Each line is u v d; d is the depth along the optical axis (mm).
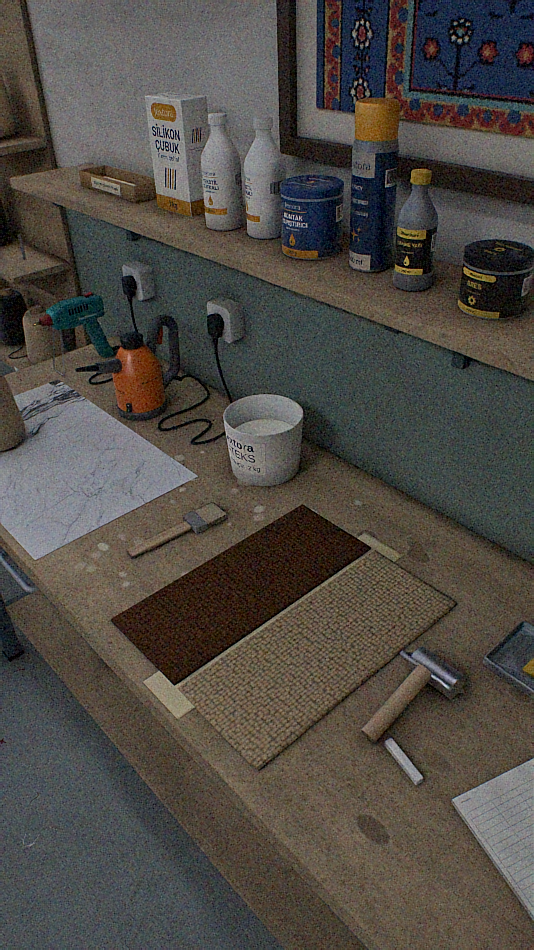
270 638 1111
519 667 1037
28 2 1699
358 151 988
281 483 1456
